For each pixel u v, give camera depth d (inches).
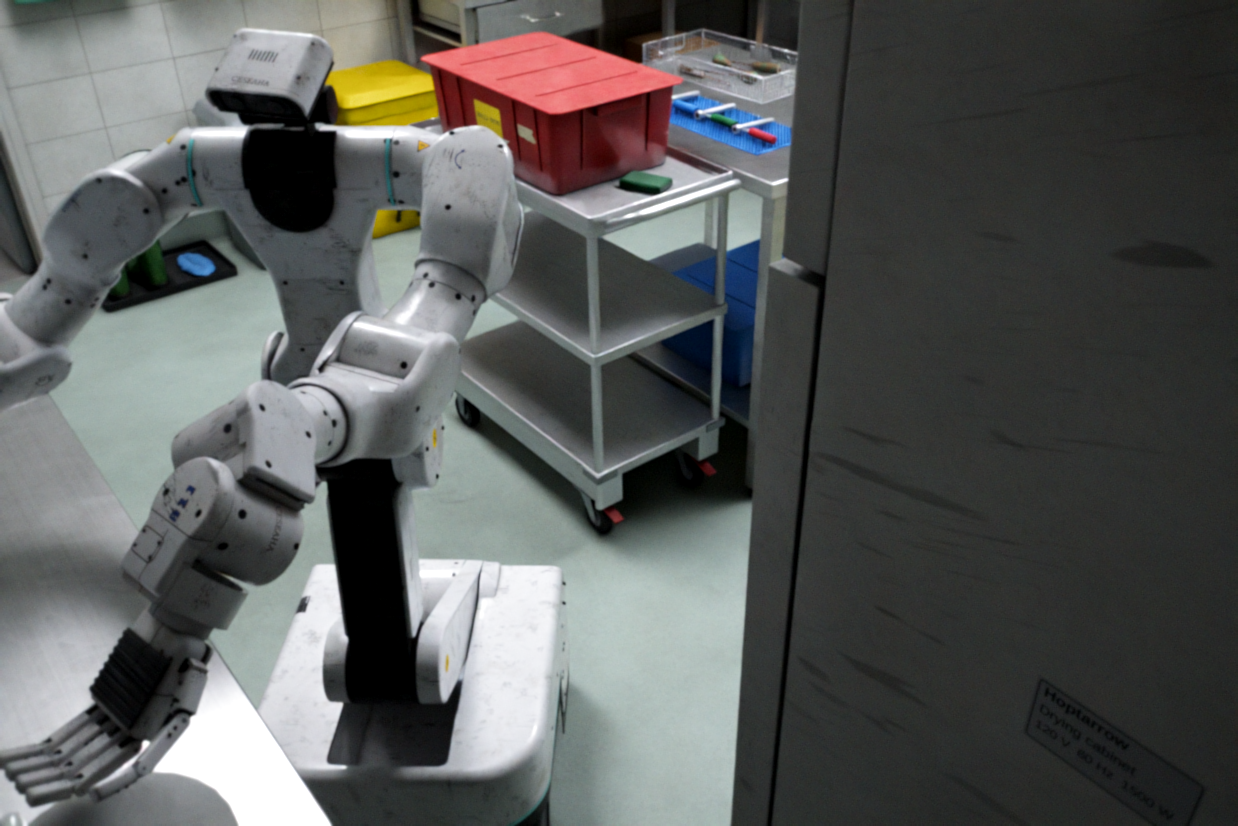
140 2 154.36
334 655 69.73
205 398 136.55
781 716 31.14
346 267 54.91
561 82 98.93
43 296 55.38
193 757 45.27
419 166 51.27
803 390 25.09
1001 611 22.44
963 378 21.06
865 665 26.71
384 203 52.80
